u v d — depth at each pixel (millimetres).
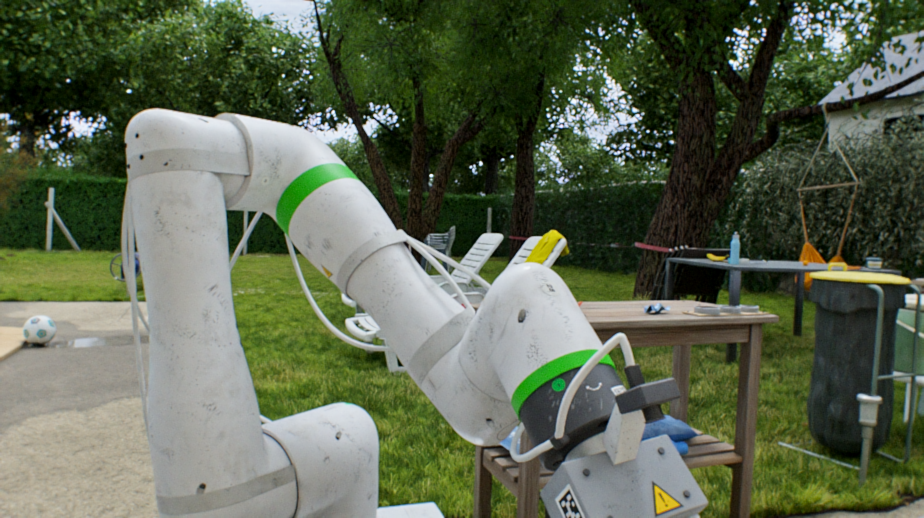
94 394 3363
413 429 2949
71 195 17295
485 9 9686
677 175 8702
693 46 9044
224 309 721
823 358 2743
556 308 597
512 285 616
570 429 526
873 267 4895
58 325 5436
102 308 6564
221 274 726
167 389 674
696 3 8189
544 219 18371
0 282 8544
